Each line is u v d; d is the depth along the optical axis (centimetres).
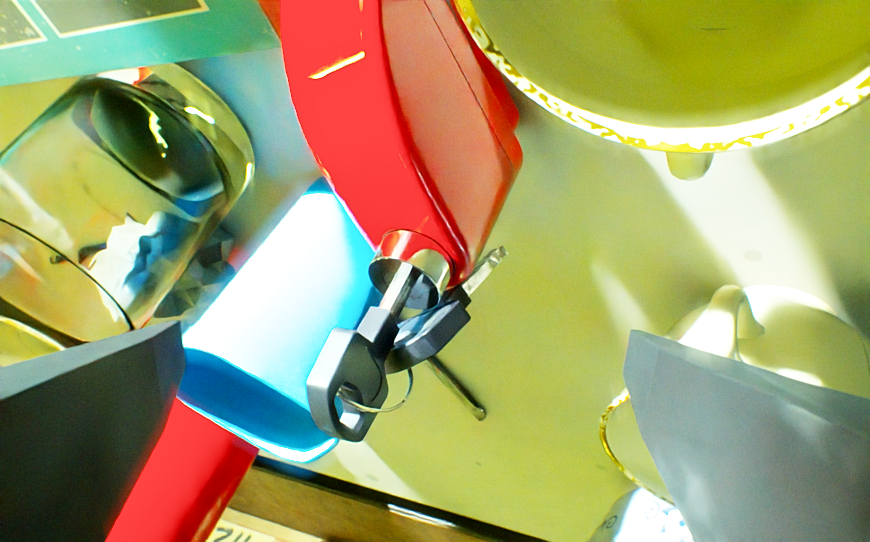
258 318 25.2
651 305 29.9
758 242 25.3
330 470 60.9
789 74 15.5
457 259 21.1
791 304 24.3
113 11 24.7
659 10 17.6
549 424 40.8
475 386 40.7
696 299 28.7
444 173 20.0
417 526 63.4
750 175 23.4
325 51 18.9
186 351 28.1
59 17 25.9
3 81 30.4
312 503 70.3
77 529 10.6
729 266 26.7
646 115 15.6
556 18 17.1
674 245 26.9
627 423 27.7
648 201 25.8
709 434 11.2
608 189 26.1
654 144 14.9
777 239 24.9
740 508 10.5
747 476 10.3
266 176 33.2
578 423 39.5
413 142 19.0
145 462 12.5
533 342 35.2
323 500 68.1
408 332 21.4
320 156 20.4
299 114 20.0
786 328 23.3
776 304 24.3
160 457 47.1
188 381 29.0
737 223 25.0
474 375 39.8
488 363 38.3
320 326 26.0
